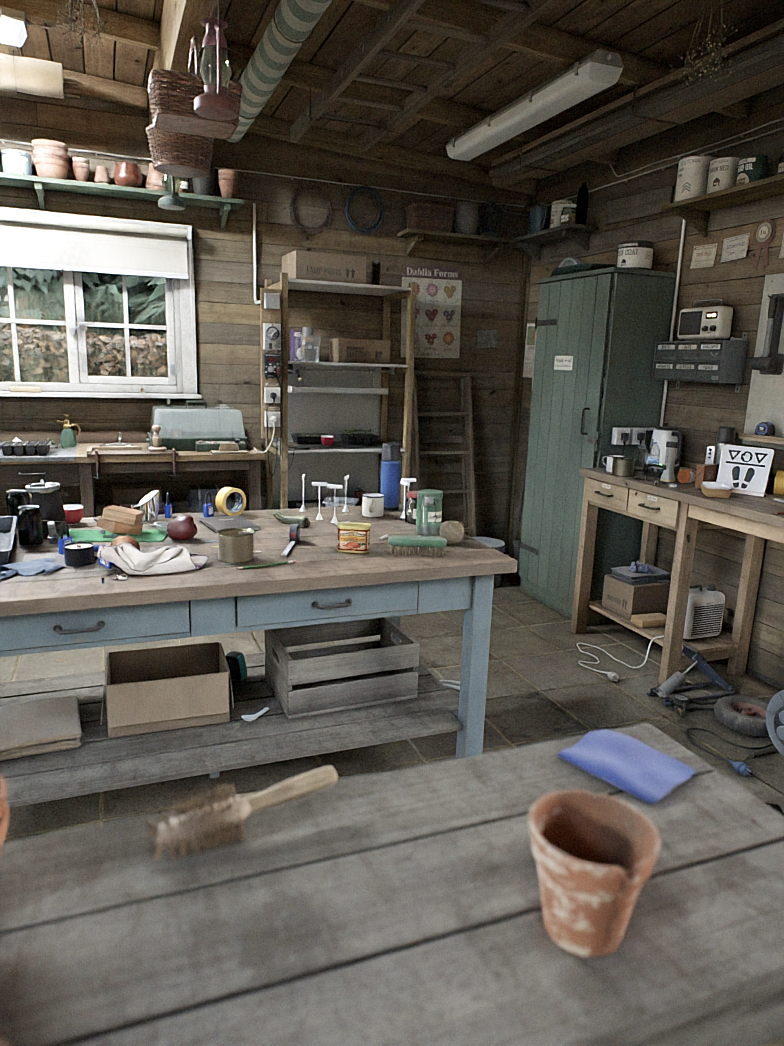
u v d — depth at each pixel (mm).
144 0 2902
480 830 909
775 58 2439
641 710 2982
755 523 2709
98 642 1838
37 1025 627
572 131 3469
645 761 1056
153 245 4006
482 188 4697
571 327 3851
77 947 710
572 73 2819
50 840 864
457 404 4966
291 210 4276
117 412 4182
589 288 3692
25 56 3582
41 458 3543
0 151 3708
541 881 736
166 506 2576
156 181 3859
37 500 2224
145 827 841
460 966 703
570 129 3441
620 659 3495
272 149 4182
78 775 1970
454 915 768
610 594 3710
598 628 3904
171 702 2194
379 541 2353
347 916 761
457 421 4993
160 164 2886
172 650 2436
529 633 3797
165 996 659
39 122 3743
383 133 3607
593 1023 647
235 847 862
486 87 3413
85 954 702
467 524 4938
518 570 4706
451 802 965
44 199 3825
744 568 3257
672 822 938
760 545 3223
